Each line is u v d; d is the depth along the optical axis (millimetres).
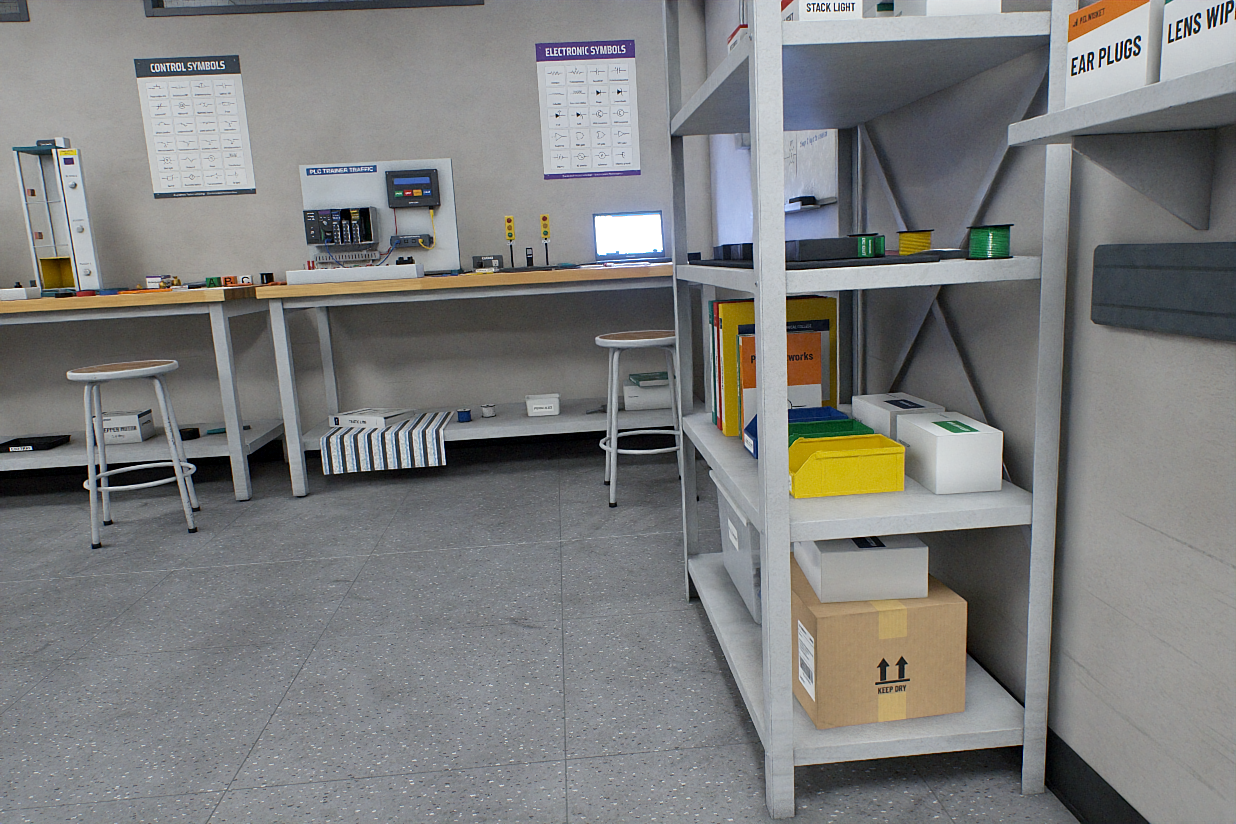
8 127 3820
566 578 2453
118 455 3485
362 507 3285
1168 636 1116
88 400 2922
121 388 4061
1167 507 1102
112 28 3778
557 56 3933
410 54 3887
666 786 1479
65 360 4019
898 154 1873
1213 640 1037
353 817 1442
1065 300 1293
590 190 4053
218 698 1870
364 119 3923
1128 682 1204
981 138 1511
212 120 3875
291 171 3940
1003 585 1538
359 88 3897
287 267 4016
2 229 3895
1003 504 1328
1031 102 1349
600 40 3935
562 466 3752
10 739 1748
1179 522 1082
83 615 2374
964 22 1181
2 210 3880
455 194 4012
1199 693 1067
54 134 3839
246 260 3997
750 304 1856
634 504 3133
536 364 4184
